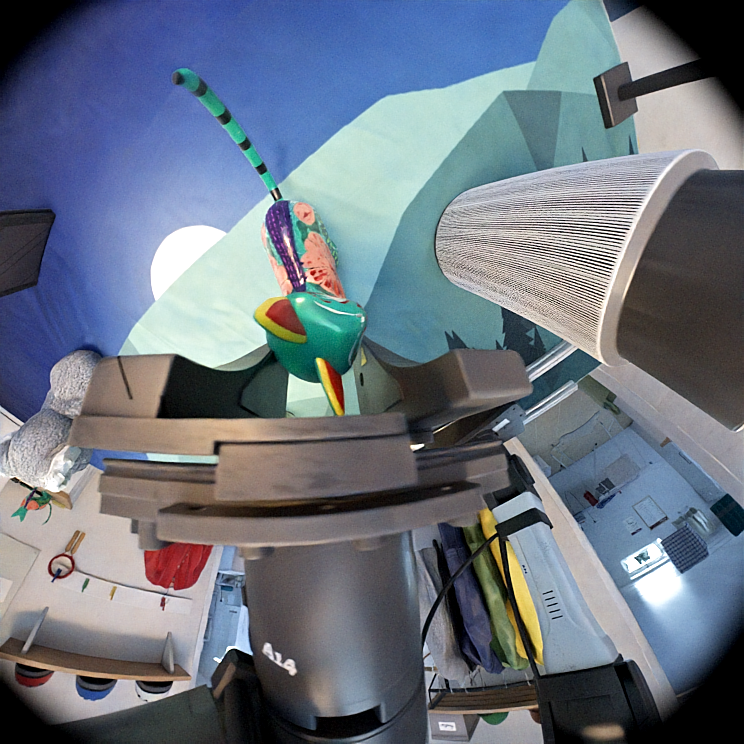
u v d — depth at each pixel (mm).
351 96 114
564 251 68
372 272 211
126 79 70
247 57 85
